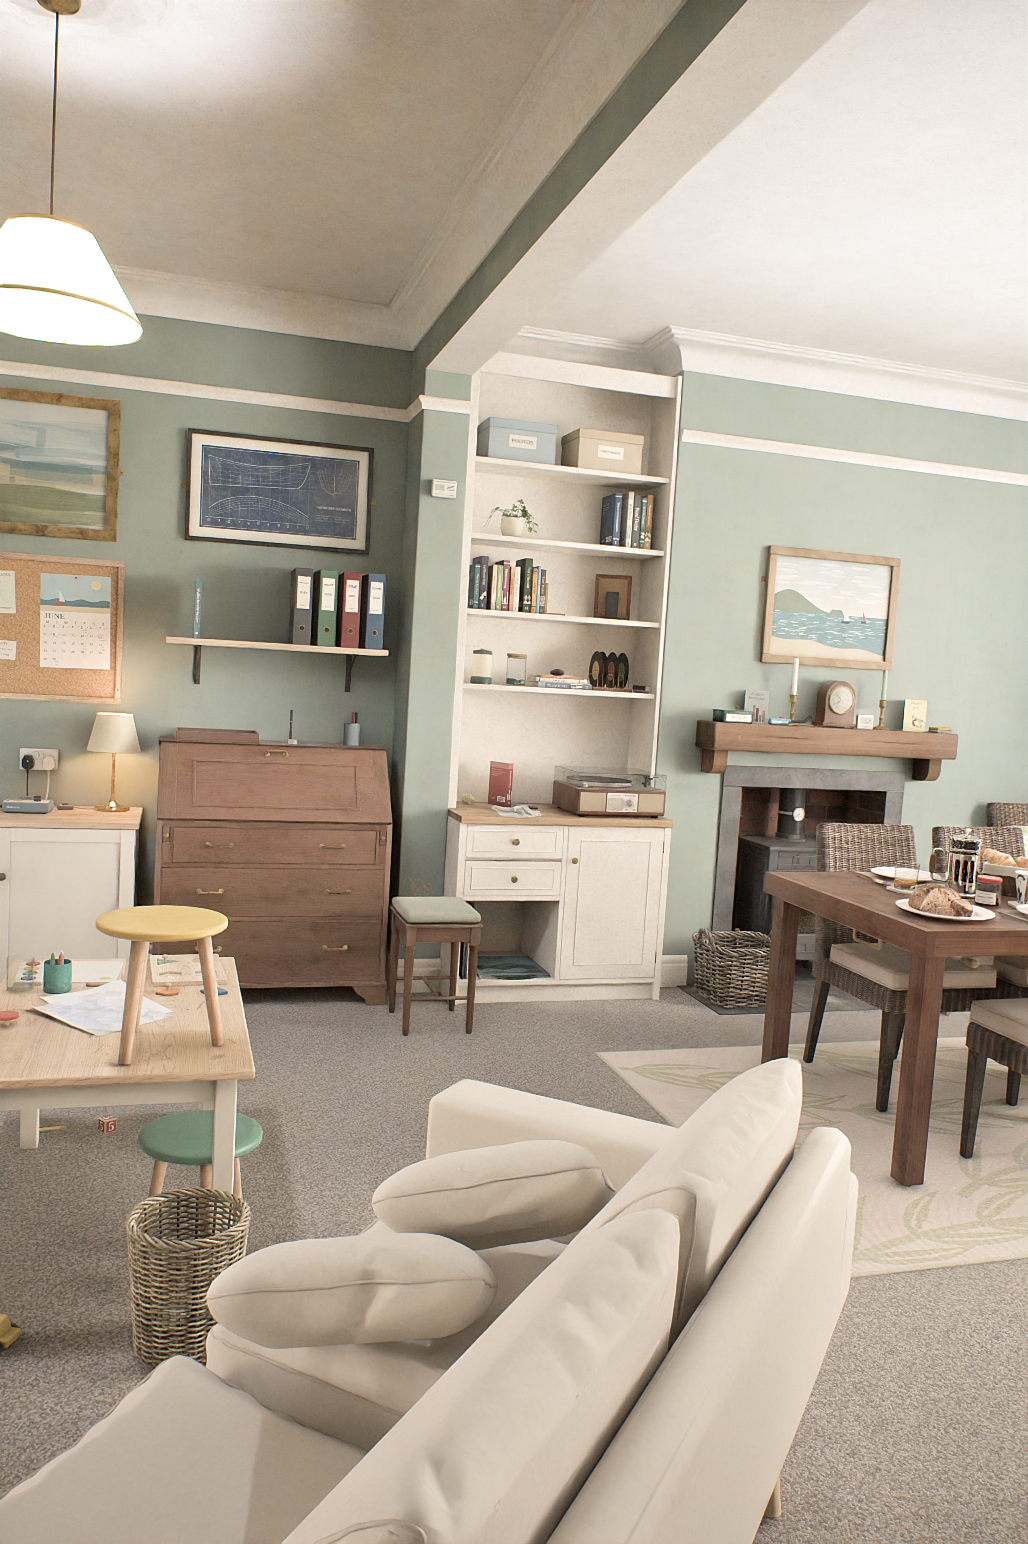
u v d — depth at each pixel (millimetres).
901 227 3650
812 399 5176
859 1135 3593
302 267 4360
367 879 4629
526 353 5058
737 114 2436
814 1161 1622
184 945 4449
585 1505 918
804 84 2821
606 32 2565
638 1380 1106
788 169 3291
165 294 4599
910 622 5437
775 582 5185
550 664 5255
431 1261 1328
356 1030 4350
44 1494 1246
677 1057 4245
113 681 4723
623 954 4953
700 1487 1057
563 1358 965
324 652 4826
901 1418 2194
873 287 4205
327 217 3854
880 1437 2134
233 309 4691
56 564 4616
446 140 3240
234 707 4882
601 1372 990
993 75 2724
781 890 3856
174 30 2743
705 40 2190
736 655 5196
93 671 4697
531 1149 1605
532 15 2595
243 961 4520
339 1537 769
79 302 2748
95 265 2521
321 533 4905
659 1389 1073
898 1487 2000
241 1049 2542
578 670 5297
